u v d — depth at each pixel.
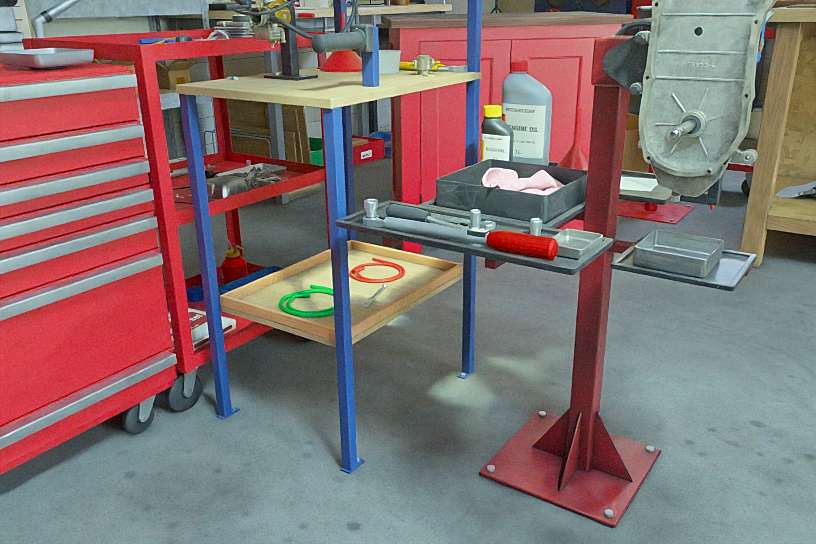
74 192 1.440
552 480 1.547
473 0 1.656
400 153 2.786
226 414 1.806
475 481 1.562
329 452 1.667
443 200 1.416
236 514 1.475
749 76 1.101
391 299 1.739
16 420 1.433
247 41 1.717
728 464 1.611
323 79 1.601
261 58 4.296
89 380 1.549
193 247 3.032
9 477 1.603
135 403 1.681
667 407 1.830
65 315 1.474
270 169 2.093
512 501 1.500
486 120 1.638
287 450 1.677
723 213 3.391
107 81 1.422
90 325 1.525
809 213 2.611
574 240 1.220
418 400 1.873
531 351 2.120
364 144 4.445
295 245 3.041
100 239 1.474
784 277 2.637
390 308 1.646
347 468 1.596
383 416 1.805
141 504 1.509
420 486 1.549
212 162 2.238
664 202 1.430
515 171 1.553
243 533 1.423
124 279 1.571
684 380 1.955
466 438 1.712
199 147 1.581
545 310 2.391
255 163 2.213
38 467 1.634
